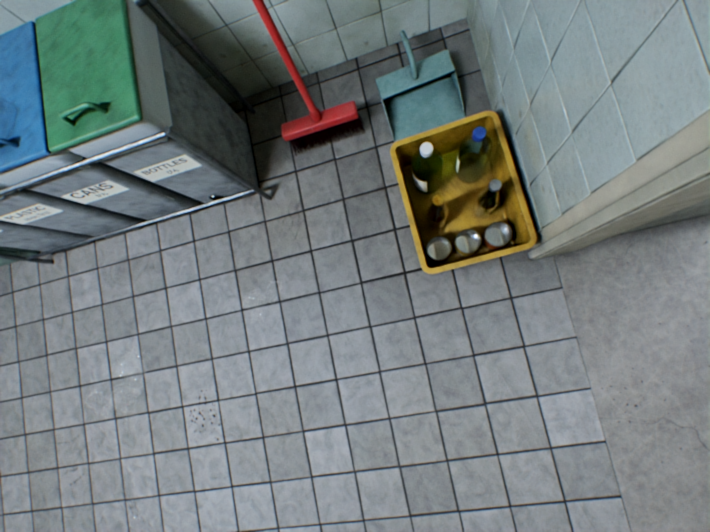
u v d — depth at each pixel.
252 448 1.253
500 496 1.069
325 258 1.248
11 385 1.508
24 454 1.466
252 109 1.327
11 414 1.496
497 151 1.039
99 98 0.772
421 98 1.213
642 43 0.448
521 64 0.834
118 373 1.397
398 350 1.169
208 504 1.272
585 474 1.025
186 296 1.357
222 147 1.099
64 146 0.789
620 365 1.027
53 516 1.413
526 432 1.067
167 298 1.376
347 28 1.145
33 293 1.522
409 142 1.052
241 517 1.241
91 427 1.406
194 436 1.304
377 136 1.240
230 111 1.219
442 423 1.122
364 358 1.190
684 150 0.424
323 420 1.204
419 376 1.147
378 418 1.165
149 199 1.168
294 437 1.222
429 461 1.120
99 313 1.439
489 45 1.030
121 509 1.347
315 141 1.242
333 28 1.133
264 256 1.298
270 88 1.347
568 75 0.638
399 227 1.200
